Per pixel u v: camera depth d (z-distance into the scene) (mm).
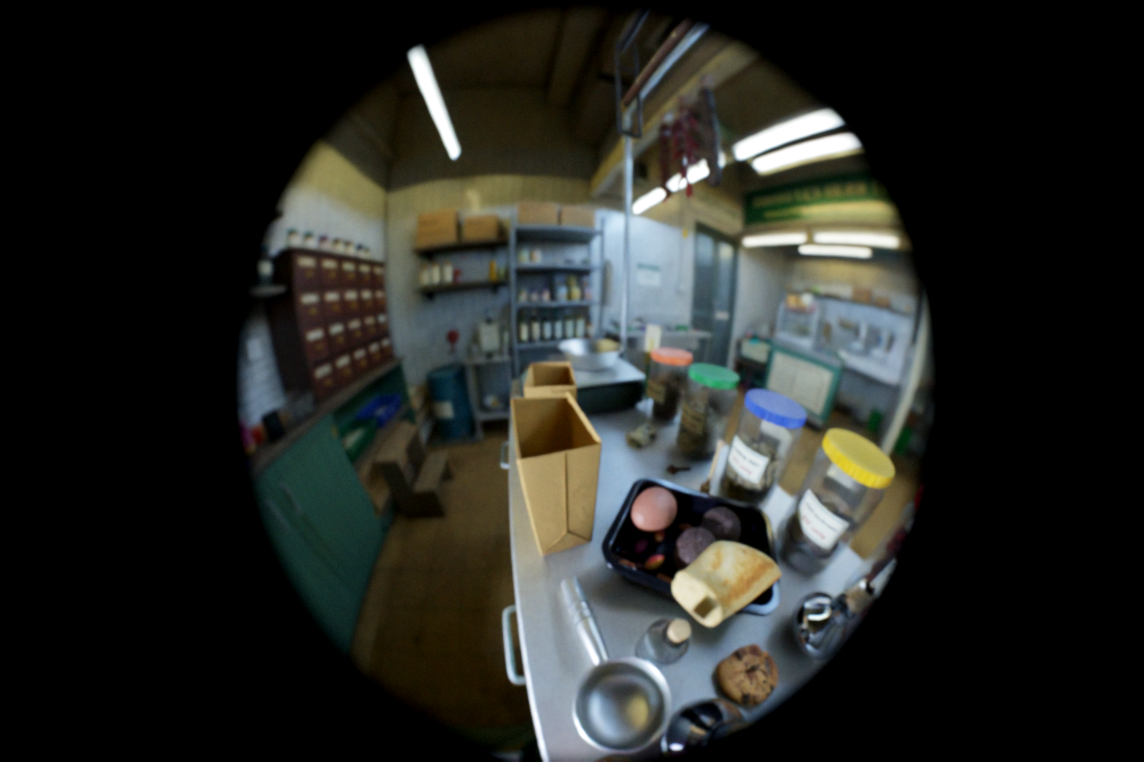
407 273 1532
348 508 601
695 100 519
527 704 347
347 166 613
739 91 873
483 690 361
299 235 442
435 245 1396
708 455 413
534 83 1139
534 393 339
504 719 281
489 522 1121
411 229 1407
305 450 423
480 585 769
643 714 77
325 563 365
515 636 586
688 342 2083
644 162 1715
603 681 110
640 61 591
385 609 503
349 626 331
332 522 477
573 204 1803
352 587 444
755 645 107
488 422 2169
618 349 707
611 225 1978
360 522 654
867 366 1597
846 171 775
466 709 278
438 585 710
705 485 324
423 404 1807
